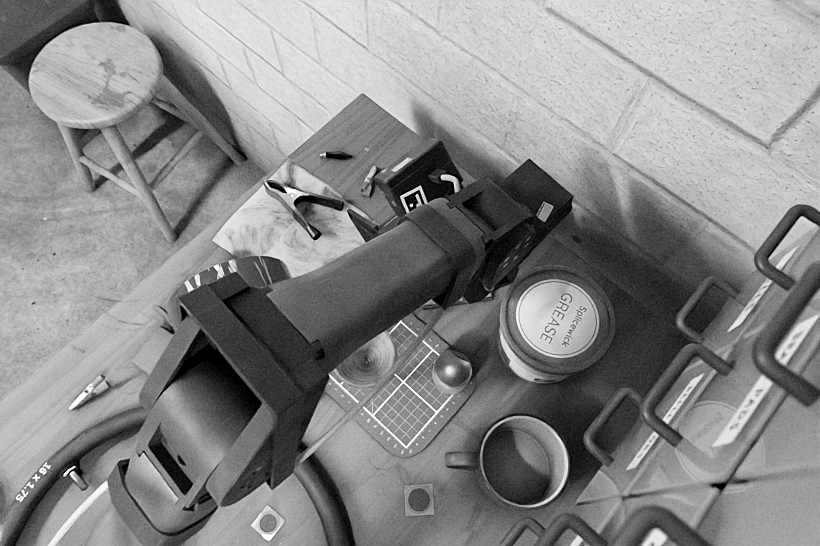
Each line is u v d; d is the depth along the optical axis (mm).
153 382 374
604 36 577
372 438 665
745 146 554
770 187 568
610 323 620
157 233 1758
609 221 781
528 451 658
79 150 1638
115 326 713
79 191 1809
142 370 693
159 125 1900
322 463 655
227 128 1773
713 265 701
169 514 384
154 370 372
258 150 1708
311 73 1095
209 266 704
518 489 644
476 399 682
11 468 652
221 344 328
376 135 817
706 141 581
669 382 316
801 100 487
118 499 406
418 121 945
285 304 358
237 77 1392
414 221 443
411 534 629
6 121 1902
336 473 651
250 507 638
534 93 705
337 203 759
